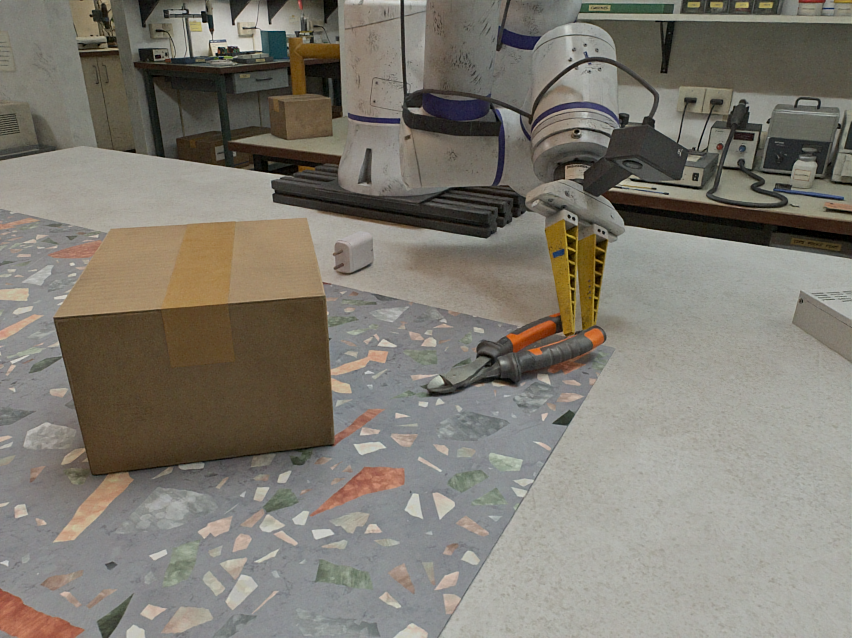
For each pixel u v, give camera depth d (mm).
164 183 1320
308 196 1162
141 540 436
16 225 1054
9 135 2993
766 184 1913
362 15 988
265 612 385
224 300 468
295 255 555
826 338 703
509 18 942
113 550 428
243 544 434
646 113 2422
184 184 1314
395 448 530
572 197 703
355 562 421
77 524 449
